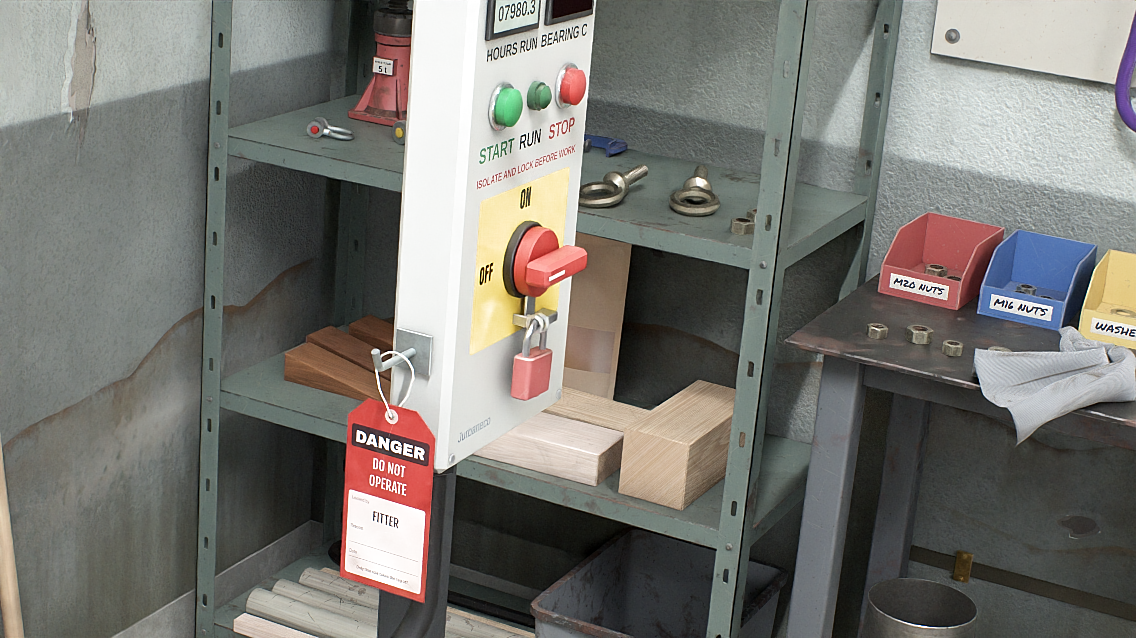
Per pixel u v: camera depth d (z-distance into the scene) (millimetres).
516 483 2814
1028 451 2881
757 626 2980
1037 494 2891
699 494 2778
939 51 2776
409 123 1417
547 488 2792
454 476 1618
